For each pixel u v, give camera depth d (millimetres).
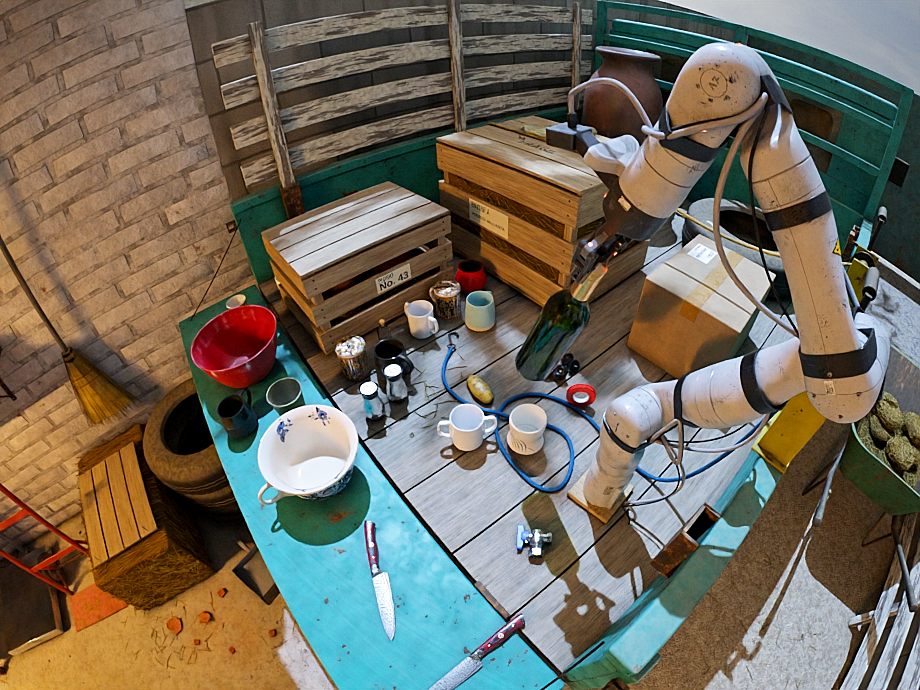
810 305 307
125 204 1210
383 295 1380
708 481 922
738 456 960
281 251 1172
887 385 1436
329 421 990
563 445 1036
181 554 1295
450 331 1362
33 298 1047
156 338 1563
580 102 2369
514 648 695
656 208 411
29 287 1063
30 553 1316
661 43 1733
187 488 1368
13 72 663
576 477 969
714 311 986
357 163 1577
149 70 1009
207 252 1542
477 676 657
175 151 1242
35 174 905
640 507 897
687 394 554
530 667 664
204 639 1272
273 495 957
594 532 864
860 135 1155
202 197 1408
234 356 1291
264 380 1234
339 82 1489
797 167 269
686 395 557
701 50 266
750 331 1298
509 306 1432
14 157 816
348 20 1211
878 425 1228
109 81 933
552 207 1142
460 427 1076
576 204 1067
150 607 1304
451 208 1533
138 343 1512
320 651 690
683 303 1032
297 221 1305
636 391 718
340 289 1299
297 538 877
